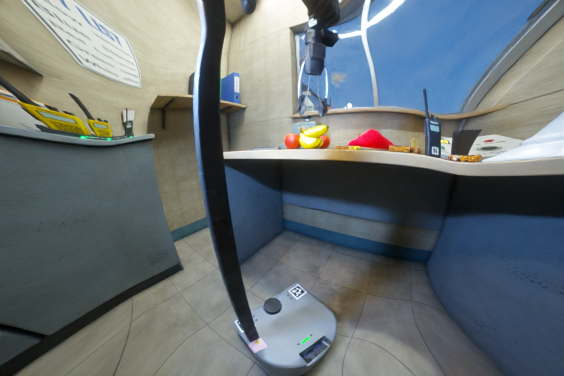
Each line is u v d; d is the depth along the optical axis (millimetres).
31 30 498
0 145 321
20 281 359
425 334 388
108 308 478
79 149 369
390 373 321
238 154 578
